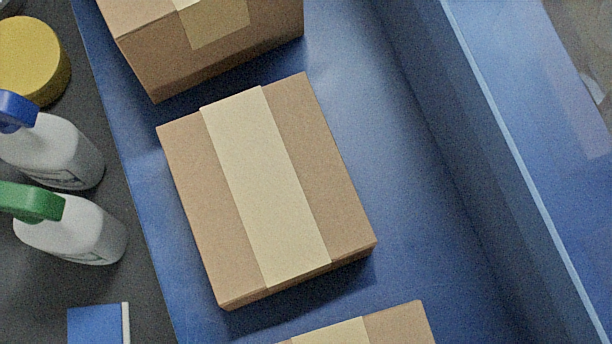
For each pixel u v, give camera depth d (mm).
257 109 499
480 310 512
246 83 563
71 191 855
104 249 764
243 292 466
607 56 926
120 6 451
